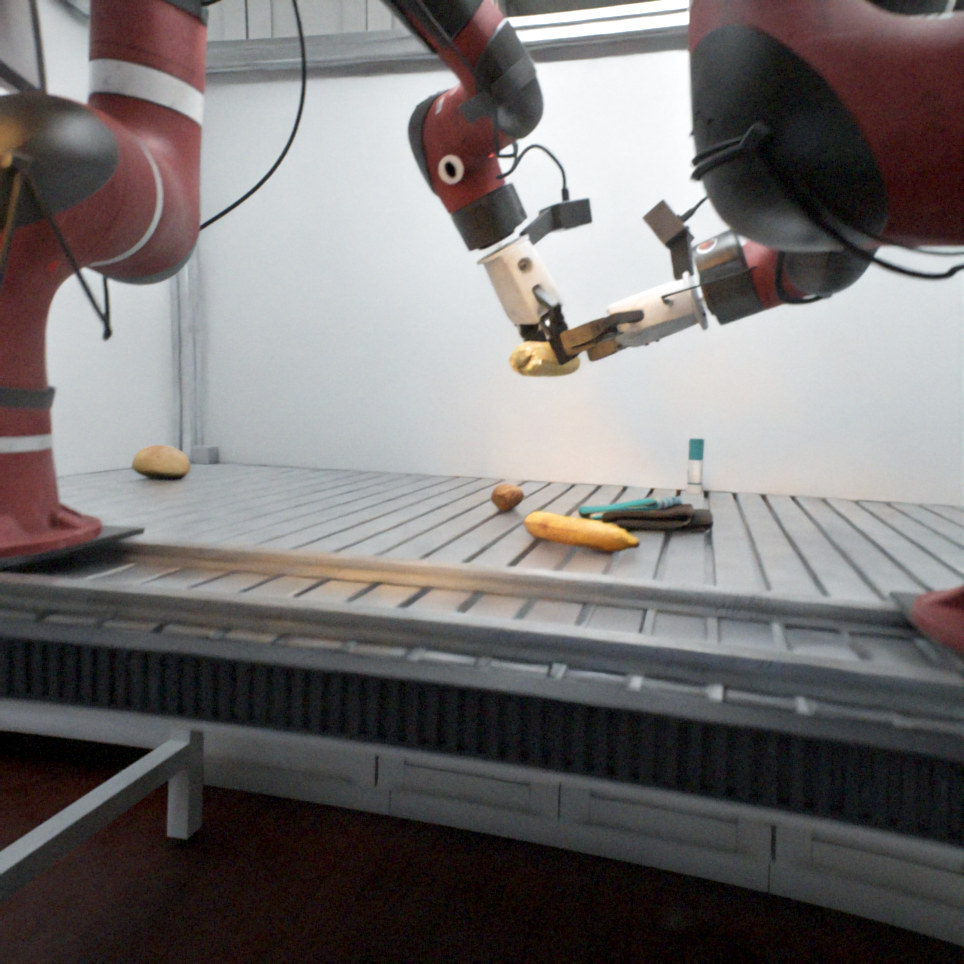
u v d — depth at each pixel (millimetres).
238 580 685
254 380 1632
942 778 404
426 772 1698
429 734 473
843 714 441
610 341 1066
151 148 806
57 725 1951
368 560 684
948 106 478
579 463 1471
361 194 1539
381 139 1520
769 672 464
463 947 1418
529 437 1492
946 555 896
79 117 660
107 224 689
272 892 1554
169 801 1694
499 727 462
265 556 709
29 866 1312
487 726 467
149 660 523
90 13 829
